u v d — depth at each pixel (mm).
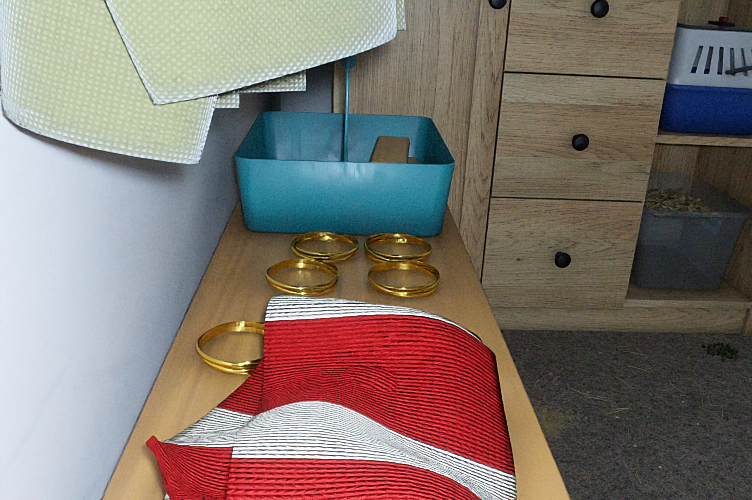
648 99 1395
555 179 1452
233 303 653
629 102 1396
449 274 735
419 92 1384
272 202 806
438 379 449
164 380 529
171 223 676
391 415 422
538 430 490
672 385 1419
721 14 1731
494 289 1542
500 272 1527
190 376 535
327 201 808
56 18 295
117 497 411
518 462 457
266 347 471
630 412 1326
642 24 1340
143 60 300
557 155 1433
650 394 1386
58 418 408
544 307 1562
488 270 1524
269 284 691
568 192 1463
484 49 1349
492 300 1551
